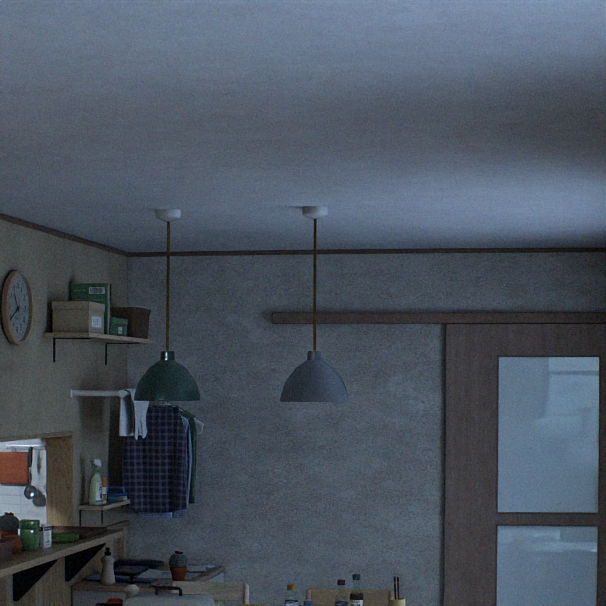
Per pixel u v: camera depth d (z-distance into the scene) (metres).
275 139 4.211
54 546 6.166
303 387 5.717
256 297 7.727
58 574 6.706
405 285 7.594
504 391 7.465
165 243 7.345
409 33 2.907
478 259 7.531
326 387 5.717
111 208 5.869
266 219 6.273
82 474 7.088
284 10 2.730
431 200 5.593
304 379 5.731
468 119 3.863
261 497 7.703
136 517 7.818
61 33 2.897
